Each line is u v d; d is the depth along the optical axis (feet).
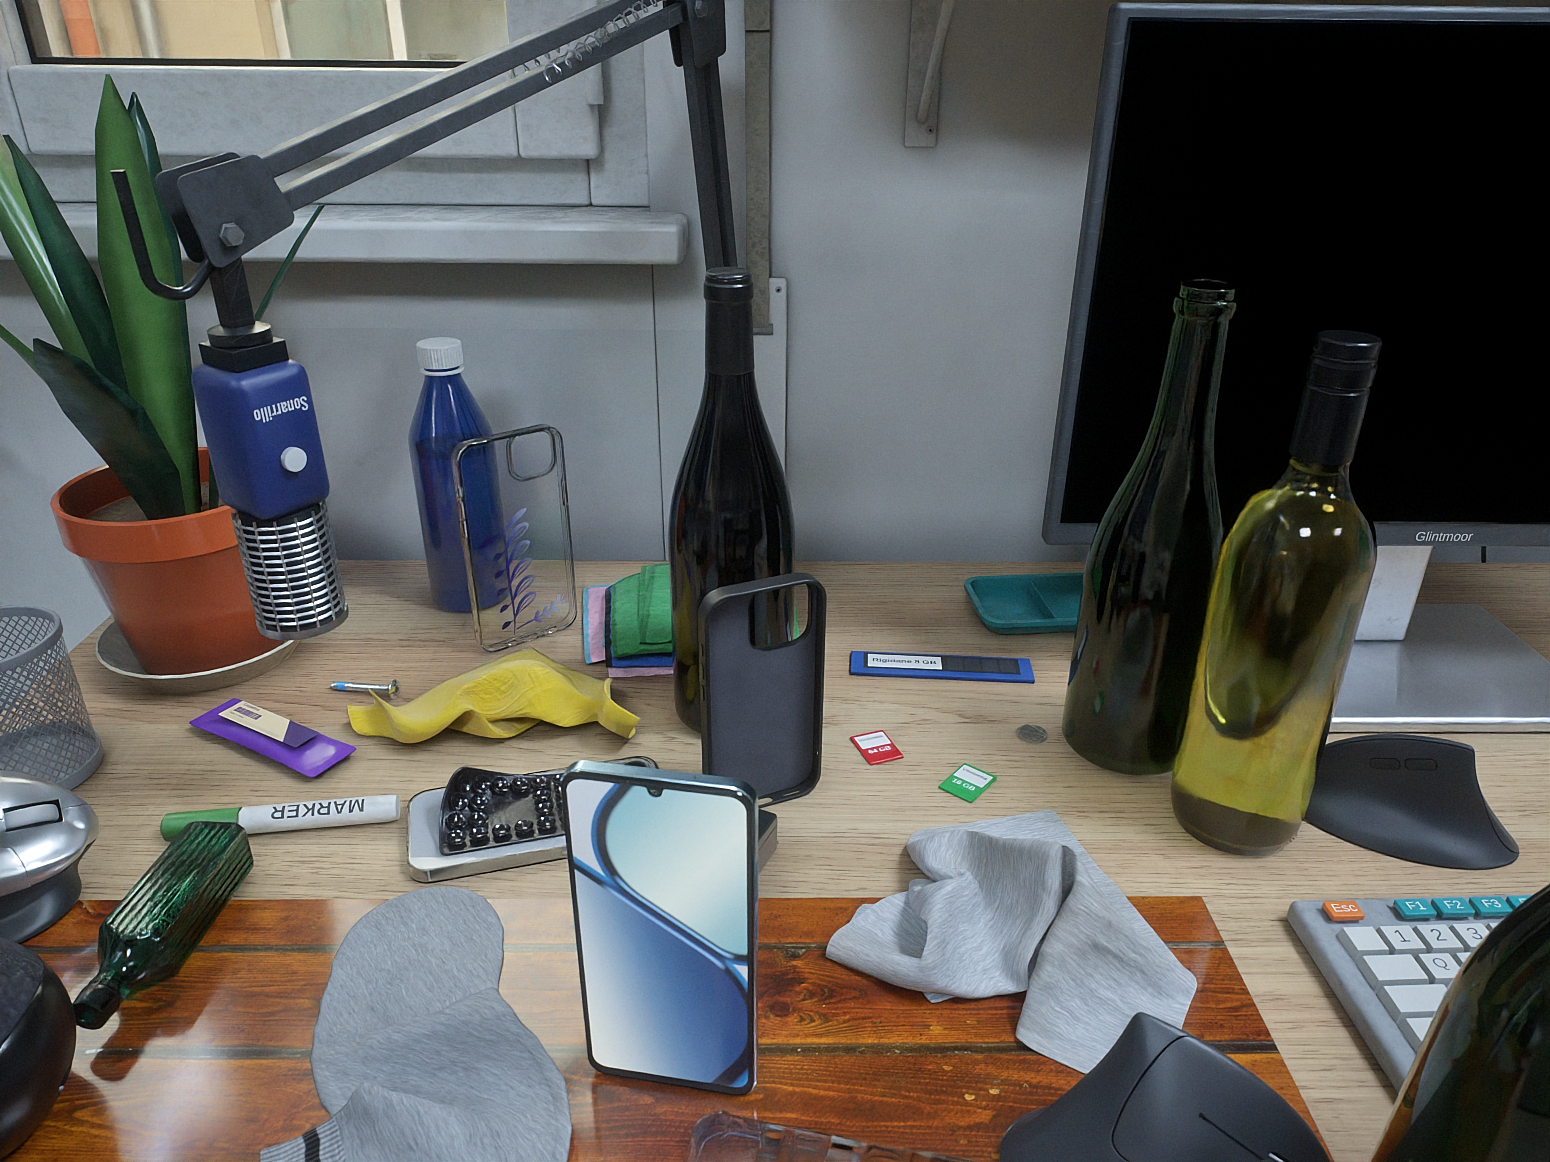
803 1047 1.660
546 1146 1.499
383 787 2.225
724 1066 1.558
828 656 2.705
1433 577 3.131
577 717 2.391
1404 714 2.429
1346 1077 1.630
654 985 1.509
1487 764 2.332
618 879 1.432
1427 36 1.975
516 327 2.971
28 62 2.765
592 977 1.524
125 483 2.330
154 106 2.718
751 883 1.395
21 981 1.467
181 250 2.677
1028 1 2.634
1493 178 2.088
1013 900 1.852
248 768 2.278
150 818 2.132
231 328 1.684
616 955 1.496
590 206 2.919
